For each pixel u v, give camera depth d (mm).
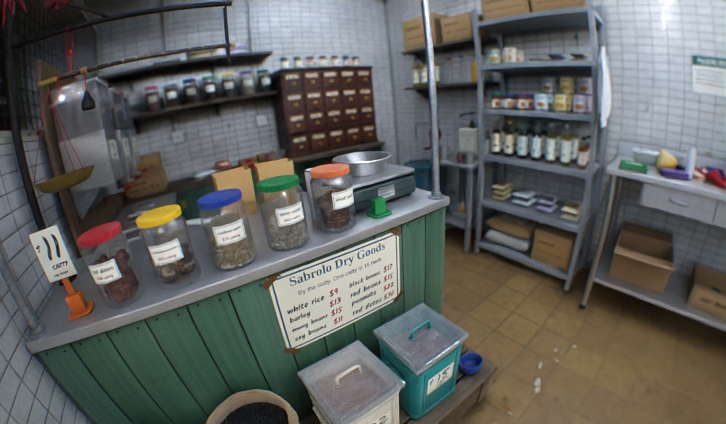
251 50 2075
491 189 2322
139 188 1584
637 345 999
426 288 1049
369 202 918
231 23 1914
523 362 1146
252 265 651
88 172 571
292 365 770
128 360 486
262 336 692
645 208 1295
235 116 2149
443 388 812
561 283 1640
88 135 740
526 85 1796
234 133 2179
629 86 1202
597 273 1331
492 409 953
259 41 2089
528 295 1602
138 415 507
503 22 1468
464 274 1930
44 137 615
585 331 1213
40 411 272
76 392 401
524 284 1712
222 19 1863
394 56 2807
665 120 1070
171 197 1551
